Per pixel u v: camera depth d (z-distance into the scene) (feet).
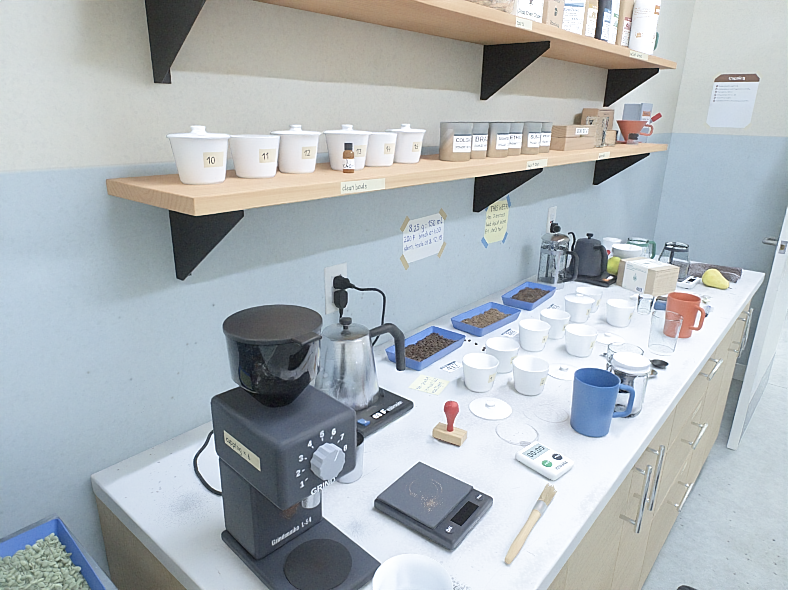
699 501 7.376
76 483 3.059
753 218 10.062
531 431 3.605
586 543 3.312
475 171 3.922
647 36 6.425
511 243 6.461
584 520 2.826
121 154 2.851
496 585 2.424
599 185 8.246
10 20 2.373
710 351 4.996
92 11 2.605
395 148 3.921
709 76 9.991
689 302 5.031
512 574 2.483
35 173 2.573
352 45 3.894
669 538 6.719
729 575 6.193
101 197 2.823
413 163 3.979
